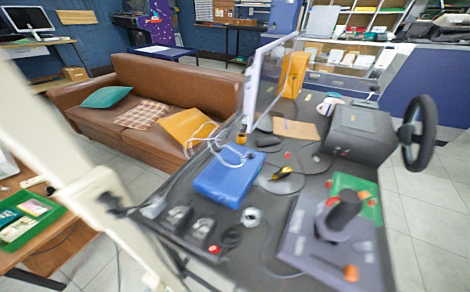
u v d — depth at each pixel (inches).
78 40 115.19
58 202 34.90
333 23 70.92
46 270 35.38
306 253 15.50
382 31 109.55
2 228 31.02
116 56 68.37
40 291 37.62
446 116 70.88
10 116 8.32
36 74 104.56
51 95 60.08
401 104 74.37
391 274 16.26
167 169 54.72
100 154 69.51
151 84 67.69
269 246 17.70
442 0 216.10
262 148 29.50
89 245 44.13
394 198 56.80
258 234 18.59
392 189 59.52
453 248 46.02
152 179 60.50
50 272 35.12
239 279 15.55
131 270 40.23
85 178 11.58
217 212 20.44
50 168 10.25
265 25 128.77
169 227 17.06
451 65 62.66
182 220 17.27
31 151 9.32
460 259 44.16
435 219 51.82
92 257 42.15
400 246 45.76
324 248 15.86
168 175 62.05
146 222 18.96
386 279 15.95
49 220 31.23
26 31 89.16
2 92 7.91
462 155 73.72
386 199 56.41
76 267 40.67
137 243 19.72
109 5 123.42
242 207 21.01
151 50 76.78
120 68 70.45
